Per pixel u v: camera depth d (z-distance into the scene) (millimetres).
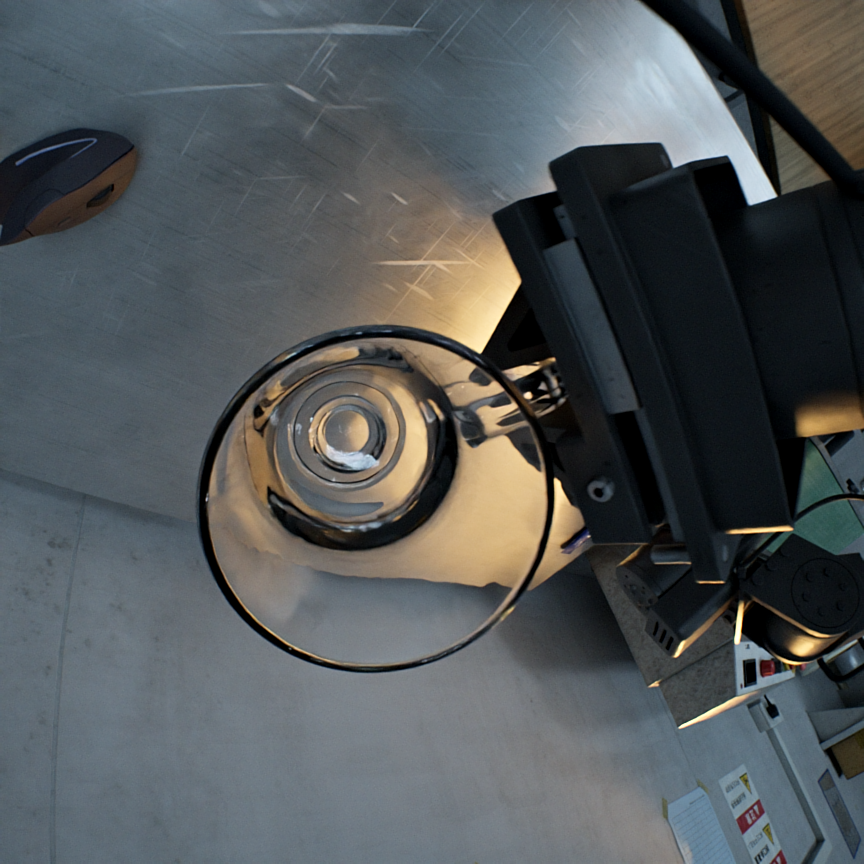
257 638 588
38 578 454
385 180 358
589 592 1185
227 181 329
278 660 585
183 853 367
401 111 324
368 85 306
